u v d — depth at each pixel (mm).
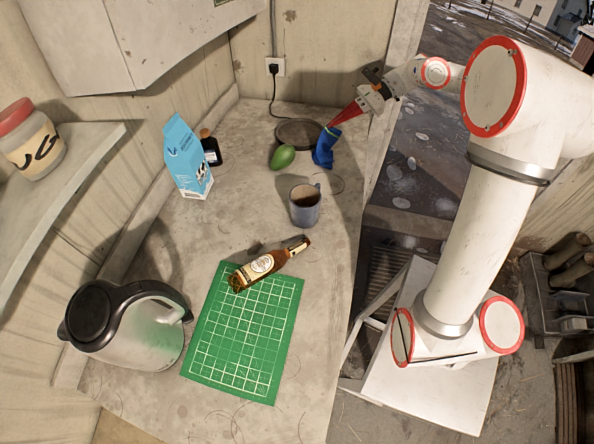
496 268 275
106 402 395
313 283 593
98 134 297
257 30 818
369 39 769
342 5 687
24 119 195
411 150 2259
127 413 390
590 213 1029
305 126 918
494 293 609
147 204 643
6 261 174
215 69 844
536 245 1427
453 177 2075
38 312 331
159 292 351
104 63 268
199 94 795
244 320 535
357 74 899
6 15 163
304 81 977
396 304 613
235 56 926
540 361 1135
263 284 586
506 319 370
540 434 859
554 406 941
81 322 280
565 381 987
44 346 338
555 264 1289
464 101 256
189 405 421
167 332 422
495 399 1049
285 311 550
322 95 1016
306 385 460
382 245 1666
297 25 780
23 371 278
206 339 505
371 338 1323
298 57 890
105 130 301
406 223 1772
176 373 458
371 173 1305
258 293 573
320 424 412
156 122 623
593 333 1027
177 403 420
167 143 561
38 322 330
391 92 626
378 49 792
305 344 511
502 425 949
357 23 730
